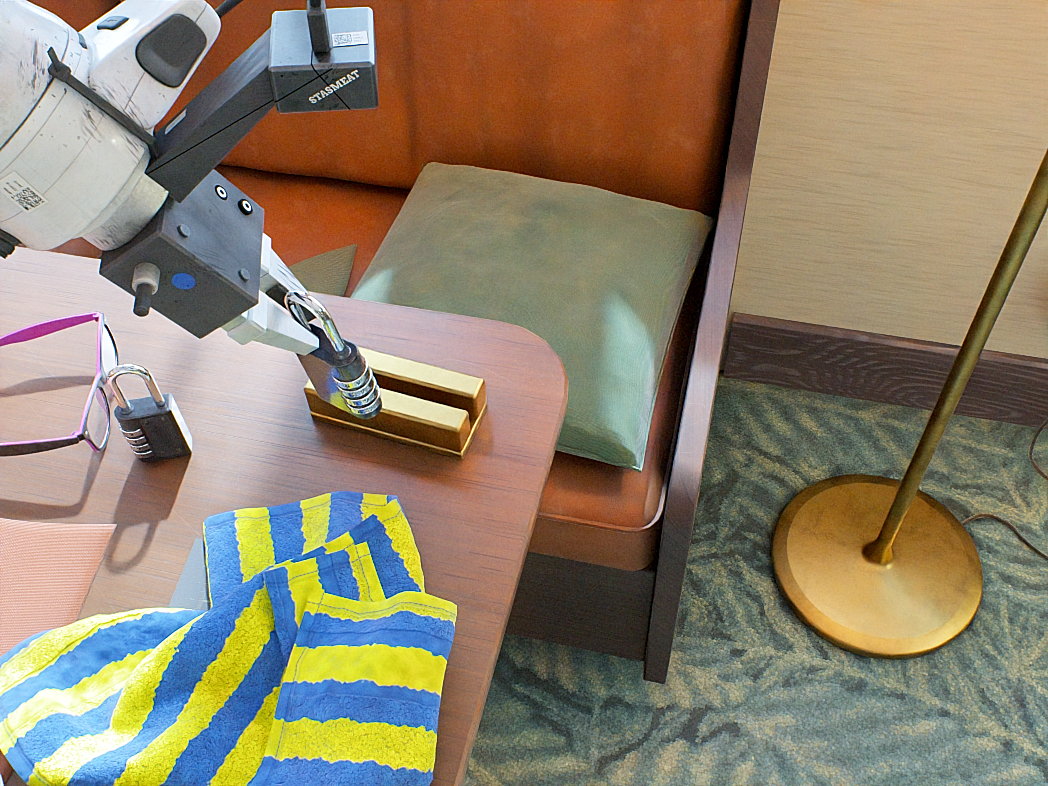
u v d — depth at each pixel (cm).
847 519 153.4
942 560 148.6
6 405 79.5
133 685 61.7
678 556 106.7
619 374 105.2
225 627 62.7
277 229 134.9
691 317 124.7
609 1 112.5
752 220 149.7
